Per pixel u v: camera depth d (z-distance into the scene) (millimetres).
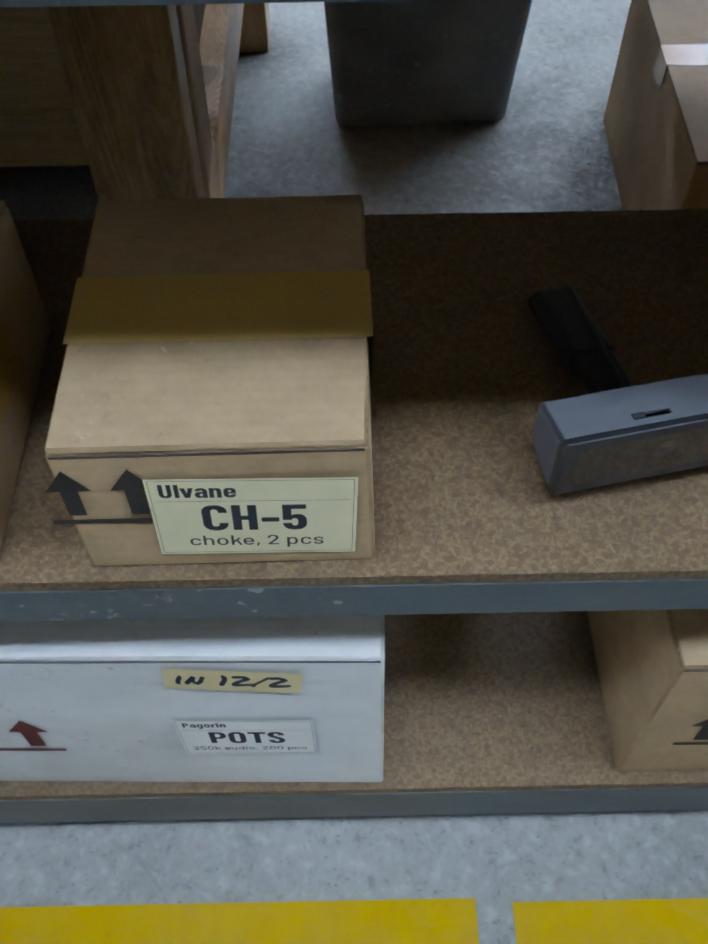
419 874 840
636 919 815
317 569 493
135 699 638
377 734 686
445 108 1509
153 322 462
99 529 466
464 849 852
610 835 859
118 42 705
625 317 604
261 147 1501
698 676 623
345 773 751
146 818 814
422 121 1528
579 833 860
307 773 751
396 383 571
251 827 865
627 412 482
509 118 1545
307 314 465
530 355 585
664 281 625
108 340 455
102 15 689
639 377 573
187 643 595
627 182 1376
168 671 597
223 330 459
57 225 664
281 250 495
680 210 669
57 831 864
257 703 644
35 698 636
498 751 783
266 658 590
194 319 463
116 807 789
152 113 753
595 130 1523
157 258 492
